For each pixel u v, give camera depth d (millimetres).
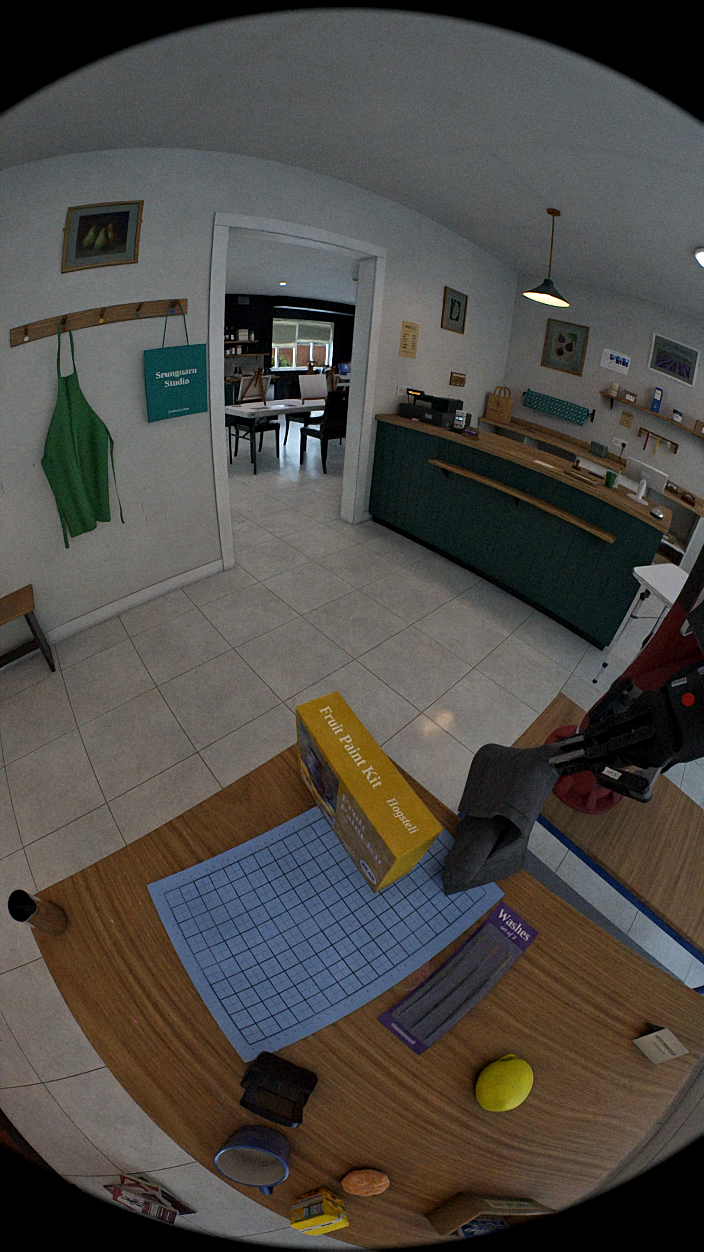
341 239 1565
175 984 332
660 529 1522
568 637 2207
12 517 1353
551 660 2030
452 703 1757
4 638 1574
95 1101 291
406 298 2160
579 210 968
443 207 1503
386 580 2532
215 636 2002
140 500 1843
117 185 659
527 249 1904
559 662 2021
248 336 6033
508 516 2260
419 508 2778
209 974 353
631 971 320
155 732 1503
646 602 2673
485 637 2149
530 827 428
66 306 979
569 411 3015
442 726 1651
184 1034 274
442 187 1202
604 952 361
